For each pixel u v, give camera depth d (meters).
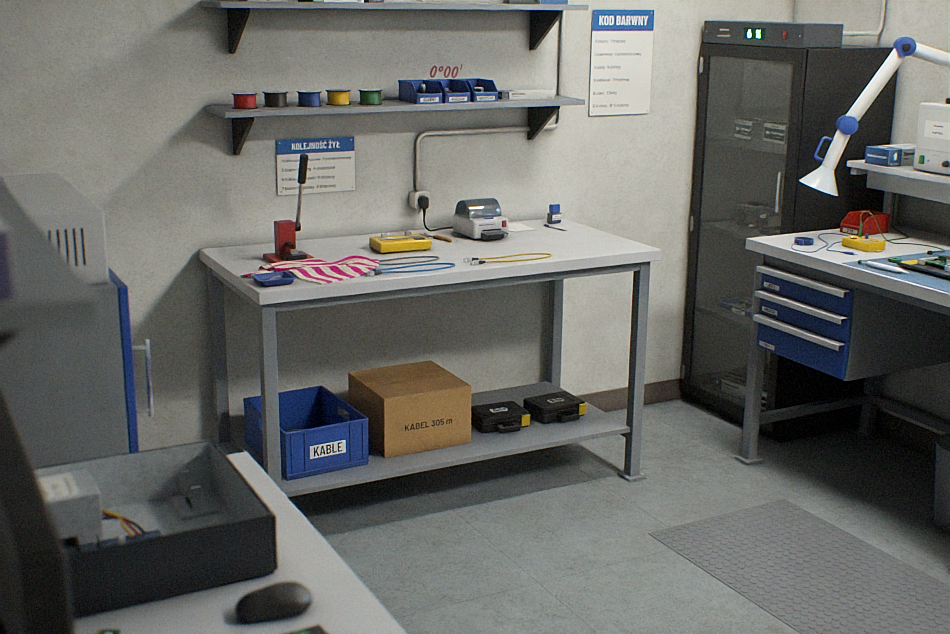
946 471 4.008
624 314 5.120
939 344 4.315
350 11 4.218
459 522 4.088
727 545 3.935
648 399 5.293
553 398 4.549
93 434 2.207
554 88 4.687
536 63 4.622
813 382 4.853
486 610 3.504
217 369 4.211
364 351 4.569
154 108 3.978
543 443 4.252
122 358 2.212
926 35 4.536
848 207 4.710
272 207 4.256
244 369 4.354
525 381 4.959
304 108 3.987
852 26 4.864
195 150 4.076
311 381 4.493
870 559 3.845
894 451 4.782
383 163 4.418
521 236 4.430
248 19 4.054
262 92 4.018
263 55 4.109
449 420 4.180
